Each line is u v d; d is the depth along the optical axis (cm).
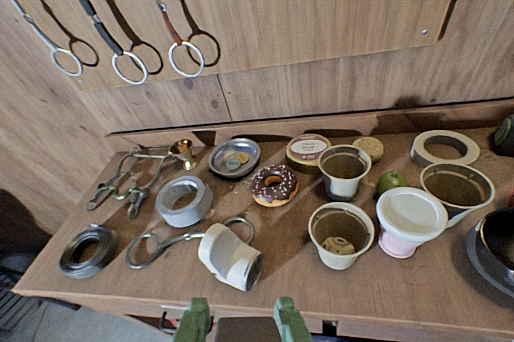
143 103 66.0
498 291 35.5
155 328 84.7
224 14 46.4
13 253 173.9
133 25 49.7
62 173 94.7
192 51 52.2
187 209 50.4
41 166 92.9
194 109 65.6
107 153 83.0
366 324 41.5
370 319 36.1
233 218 50.6
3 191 110.3
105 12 48.6
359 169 49.0
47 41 49.7
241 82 58.2
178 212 50.3
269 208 52.4
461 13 43.9
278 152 63.7
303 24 46.1
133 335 123.0
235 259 38.7
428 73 51.8
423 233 32.9
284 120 62.4
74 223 59.9
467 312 34.5
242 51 51.0
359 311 36.8
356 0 42.5
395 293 37.5
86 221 59.6
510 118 48.8
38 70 62.5
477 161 50.8
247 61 52.4
